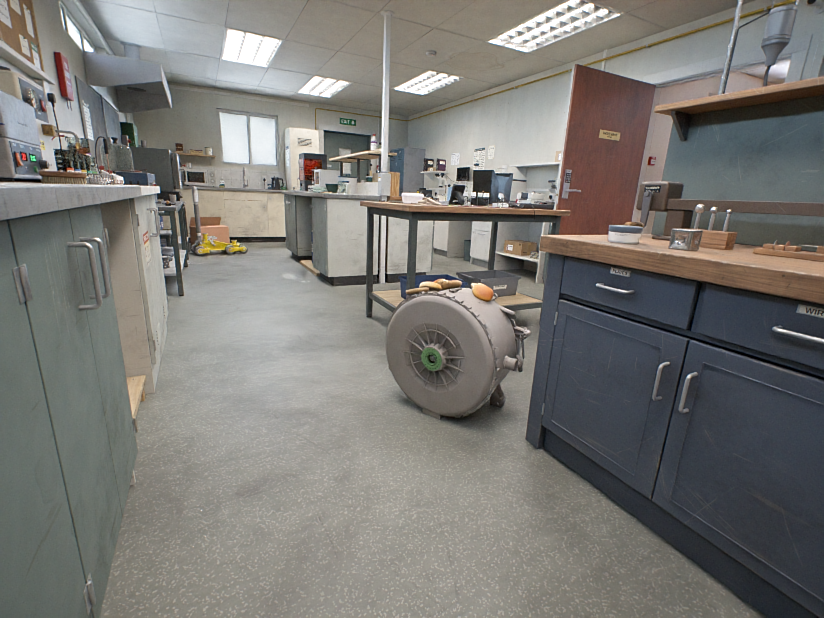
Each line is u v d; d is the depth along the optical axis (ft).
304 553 3.443
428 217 7.703
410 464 4.645
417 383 5.685
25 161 3.505
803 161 4.030
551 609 3.063
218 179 23.120
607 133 12.205
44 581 1.841
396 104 23.997
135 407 4.958
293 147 22.844
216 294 11.627
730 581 3.284
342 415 5.604
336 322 9.605
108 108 14.628
